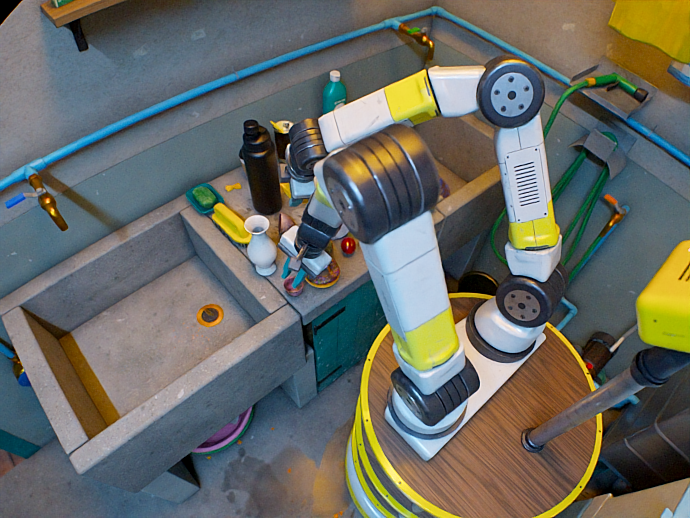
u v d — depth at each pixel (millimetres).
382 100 652
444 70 607
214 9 955
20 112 799
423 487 831
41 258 1085
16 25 655
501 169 682
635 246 1453
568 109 1348
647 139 1193
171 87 1029
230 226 1203
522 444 890
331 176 424
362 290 1347
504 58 584
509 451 882
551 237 733
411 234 459
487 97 602
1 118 774
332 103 1367
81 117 915
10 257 1010
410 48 1546
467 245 2002
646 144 1220
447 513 811
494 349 916
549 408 939
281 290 1154
